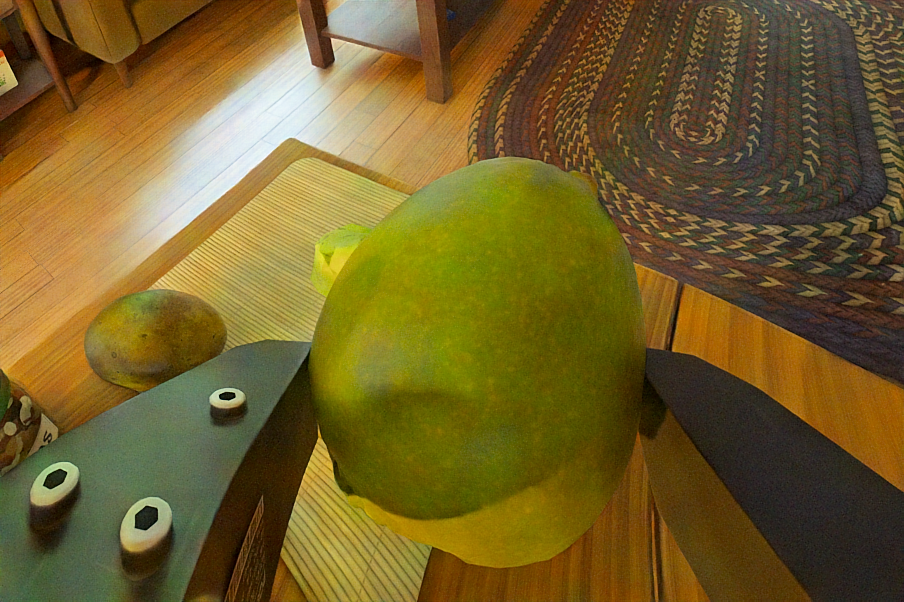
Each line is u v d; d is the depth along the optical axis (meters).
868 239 0.950
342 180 0.493
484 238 0.079
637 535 0.233
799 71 1.318
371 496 0.073
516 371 0.066
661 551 0.230
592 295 0.070
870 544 0.059
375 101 1.751
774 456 0.066
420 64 1.858
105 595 0.051
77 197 1.643
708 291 0.914
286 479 0.082
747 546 0.061
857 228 0.966
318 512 0.256
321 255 0.359
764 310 0.873
